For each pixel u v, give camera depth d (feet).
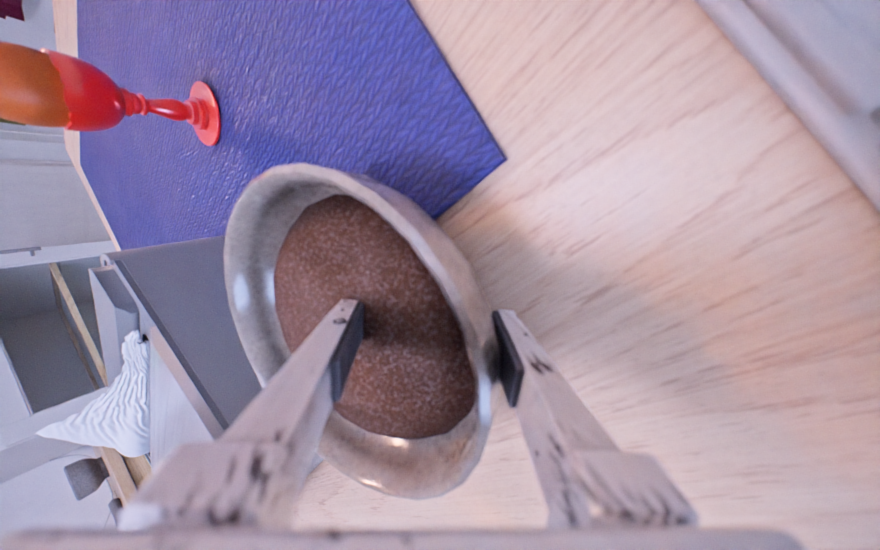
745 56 0.232
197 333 0.564
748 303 0.272
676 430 0.327
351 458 0.448
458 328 0.316
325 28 0.436
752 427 0.291
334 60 0.441
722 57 0.245
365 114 0.434
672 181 0.280
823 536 0.282
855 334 0.242
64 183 6.134
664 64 0.265
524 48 0.320
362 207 0.340
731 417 0.298
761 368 0.277
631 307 0.323
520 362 0.264
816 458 0.272
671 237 0.290
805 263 0.247
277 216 0.413
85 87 0.487
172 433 0.624
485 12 0.332
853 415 0.253
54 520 3.624
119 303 0.550
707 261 0.280
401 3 0.366
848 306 0.240
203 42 0.611
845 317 0.242
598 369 0.357
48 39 4.784
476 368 0.255
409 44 0.372
